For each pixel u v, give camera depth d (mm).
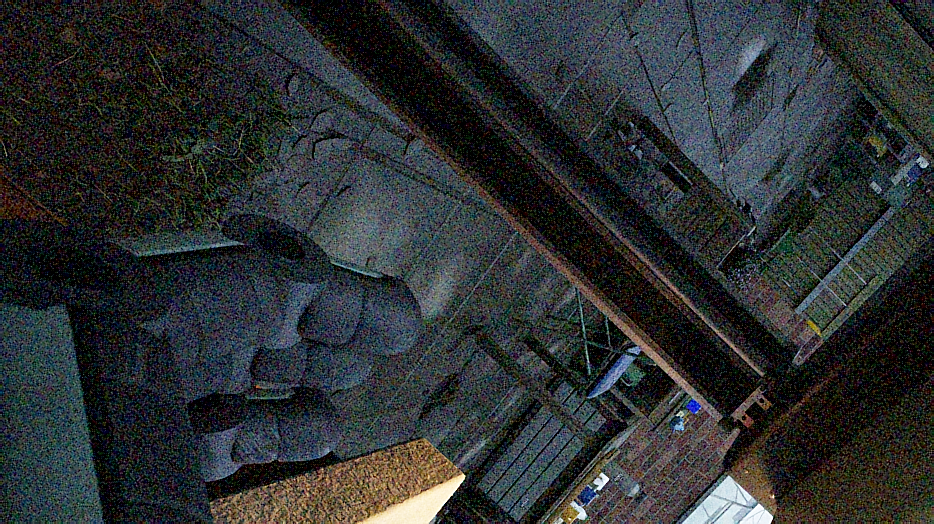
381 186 1434
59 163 886
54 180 897
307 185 1250
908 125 3083
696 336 604
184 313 76
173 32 877
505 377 3451
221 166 1069
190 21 883
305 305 94
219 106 999
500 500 4738
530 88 653
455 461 3951
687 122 2763
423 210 1637
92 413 59
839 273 9229
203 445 106
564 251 608
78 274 67
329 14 576
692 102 2631
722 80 2728
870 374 525
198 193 1061
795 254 9115
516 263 2395
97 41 819
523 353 3387
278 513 292
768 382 600
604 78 1889
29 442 55
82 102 854
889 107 3085
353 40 580
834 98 5210
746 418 627
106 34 821
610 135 2220
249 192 1159
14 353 59
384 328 103
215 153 1051
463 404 3191
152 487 59
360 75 594
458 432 3504
